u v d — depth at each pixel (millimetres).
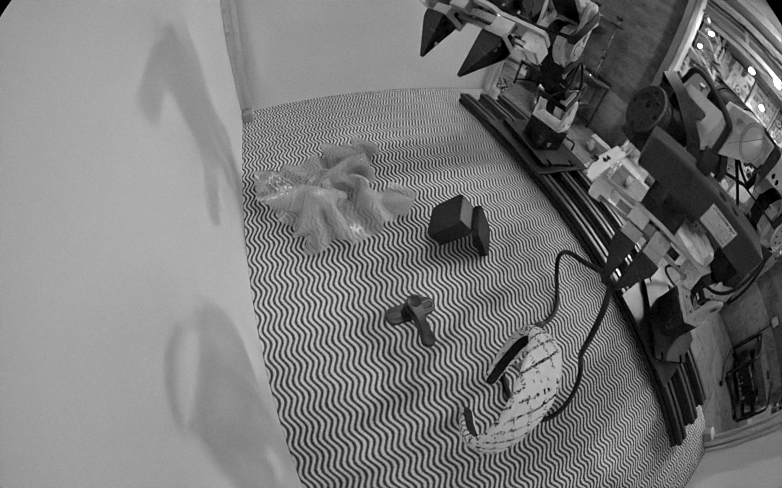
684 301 312
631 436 293
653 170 123
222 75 390
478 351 367
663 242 192
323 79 631
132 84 107
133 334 97
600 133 2325
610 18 1473
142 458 65
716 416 832
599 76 1982
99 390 60
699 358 1100
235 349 243
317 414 307
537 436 305
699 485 164
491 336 380
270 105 636
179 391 121
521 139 587
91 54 56
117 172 101
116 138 98
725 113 61
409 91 731
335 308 382
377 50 605
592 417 317
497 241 469
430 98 719
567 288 433
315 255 422
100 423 52
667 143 107
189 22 195
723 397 903
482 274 432
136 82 111
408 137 600
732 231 82
